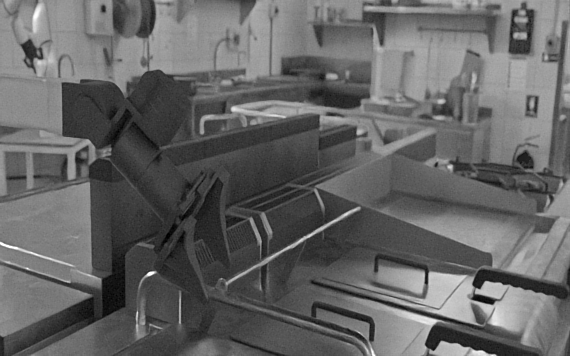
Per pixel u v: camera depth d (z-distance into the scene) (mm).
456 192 2733
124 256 1753
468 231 2369
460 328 1376
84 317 1651
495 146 5505
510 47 5314
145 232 1817
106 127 888
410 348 1459
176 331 1411
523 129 5379
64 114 903
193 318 1571
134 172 902
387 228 2109
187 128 6330
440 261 2027
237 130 2206
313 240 2109
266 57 7854
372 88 5989
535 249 2332
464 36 5526
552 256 2125
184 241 870
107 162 1680
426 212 2581
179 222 906
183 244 890
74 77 5326
